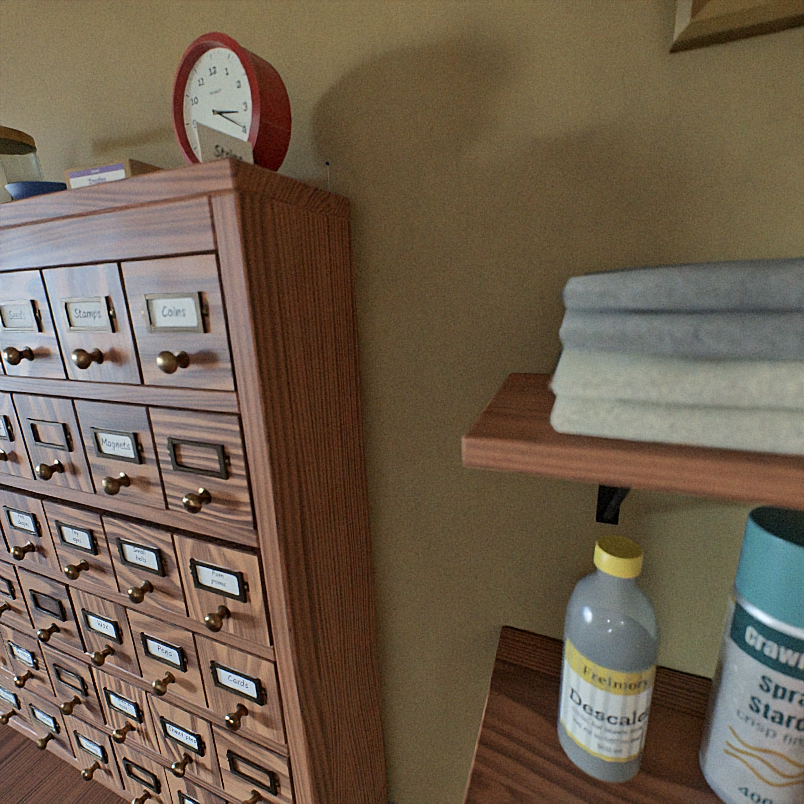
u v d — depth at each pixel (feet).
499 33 1.177
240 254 1.009
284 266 1.149
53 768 2.273
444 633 1.793
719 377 0.673
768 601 0.916
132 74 1.683
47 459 1.573
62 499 1.661
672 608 1.396
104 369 1.314
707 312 0.669
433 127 1.304
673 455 0.695
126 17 1.627
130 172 1.238
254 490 1.196
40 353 1.421
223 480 1.231
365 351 1.595
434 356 1.493
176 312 1.134
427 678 1.896
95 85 1.769
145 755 1.905
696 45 1.015
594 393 0.752
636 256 1.185
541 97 1.177
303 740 1.409
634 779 1.131
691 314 0.671
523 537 1.538
